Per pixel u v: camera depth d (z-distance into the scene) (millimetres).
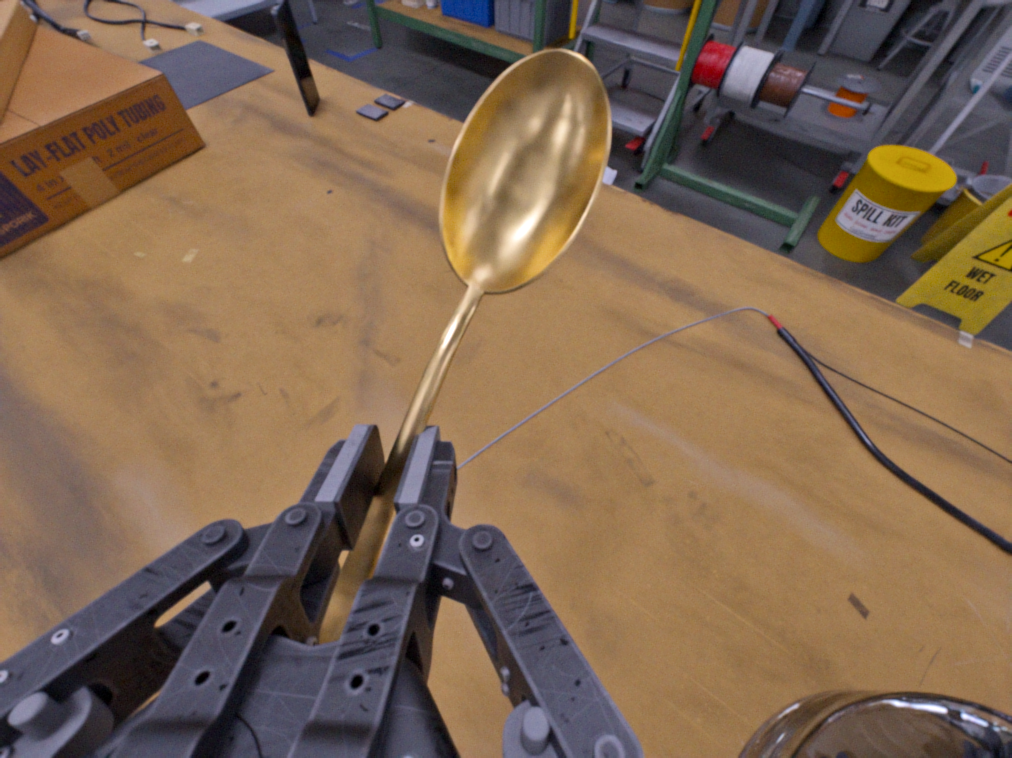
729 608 384
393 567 101
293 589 98
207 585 386
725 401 502
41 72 664
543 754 77
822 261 1937
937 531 425
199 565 101
